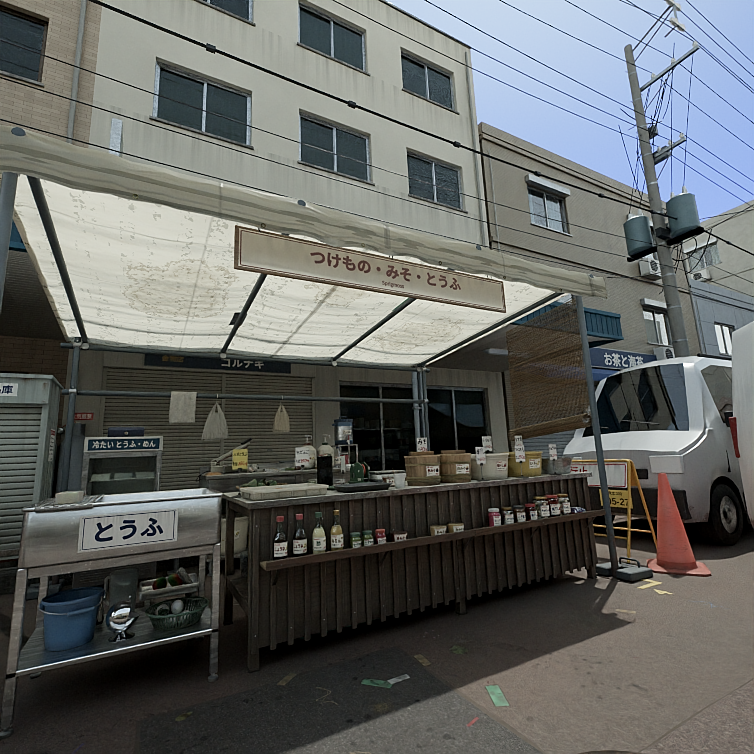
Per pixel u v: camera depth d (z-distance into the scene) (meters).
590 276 3.296
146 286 2.868
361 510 2.288
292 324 3.699
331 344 4.331
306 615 2.040
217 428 4.104
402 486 2.456
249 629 1.927
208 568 3.575
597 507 4.431
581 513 2.893
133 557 1.802
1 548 3.519
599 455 3.203
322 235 2.214
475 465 2.879
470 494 2.636
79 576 3.126
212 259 2.619
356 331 4.062
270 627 1.958
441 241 2.617
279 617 1.996
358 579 2.211
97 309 3.174
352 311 3.526
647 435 4.326
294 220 2.147
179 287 2.909
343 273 2.370
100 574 3.190
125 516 1.805
